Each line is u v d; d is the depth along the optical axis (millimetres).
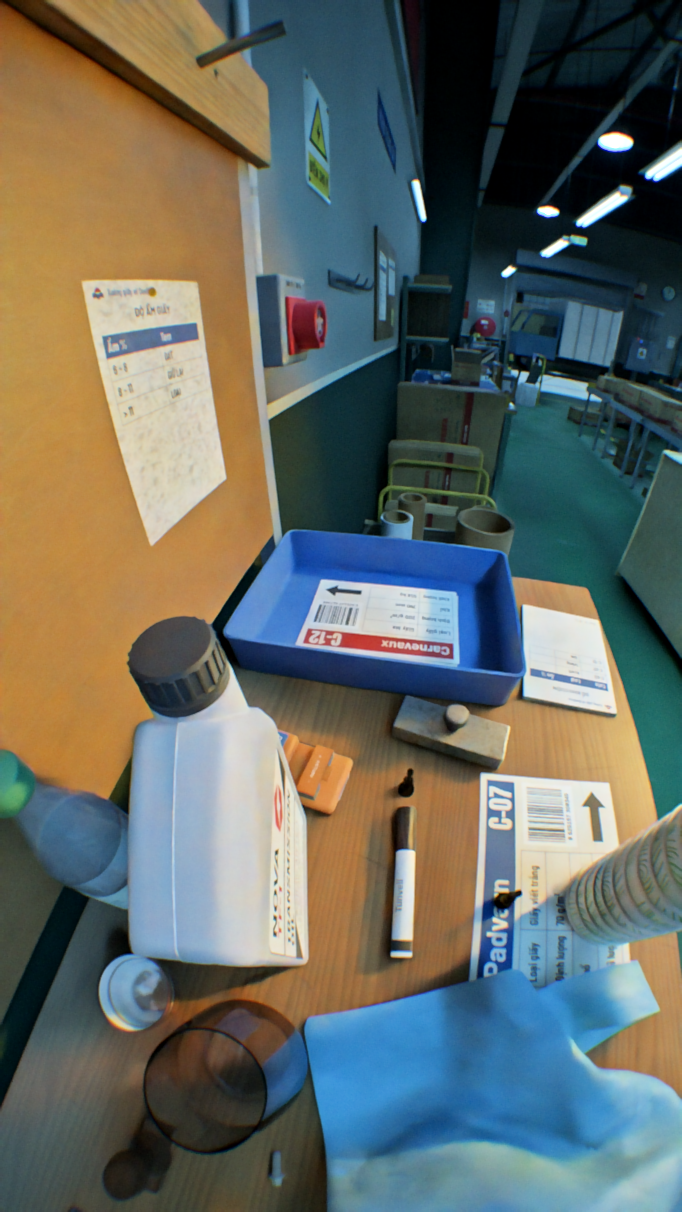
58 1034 181
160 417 281
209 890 125
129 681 300
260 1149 143
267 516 548
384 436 2072
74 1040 181
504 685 410
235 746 157
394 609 566
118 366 220
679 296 5800
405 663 411
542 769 381
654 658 1714
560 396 7915
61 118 95
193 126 176
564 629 531
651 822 322
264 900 148
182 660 145
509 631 479
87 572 239
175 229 217
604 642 519
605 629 1877
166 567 334
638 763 375
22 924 174
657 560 1783
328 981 243
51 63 73
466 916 279
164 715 152
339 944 266
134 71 103
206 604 417
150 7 82
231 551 457
